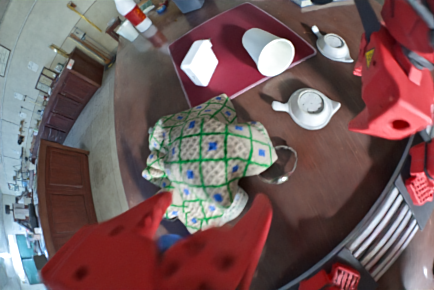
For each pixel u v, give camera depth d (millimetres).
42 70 1378
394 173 158
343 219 183
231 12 369
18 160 2211
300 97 236
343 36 242
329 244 180
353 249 141
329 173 210
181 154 193
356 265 126
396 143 167
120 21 1754
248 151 182
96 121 1994
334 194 200
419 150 94
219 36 354
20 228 2263
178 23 452
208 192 181
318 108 224
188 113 283
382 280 104
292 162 236
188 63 258
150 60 440
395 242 112
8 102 1052
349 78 225
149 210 73
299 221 210
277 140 252
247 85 291
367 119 67
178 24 449
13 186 2454
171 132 224
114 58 2280
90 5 1275
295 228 209
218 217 208
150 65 431
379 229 131
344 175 200
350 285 109
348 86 223
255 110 277
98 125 1931
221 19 373
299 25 286
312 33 270
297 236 204
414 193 103
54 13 863
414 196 103
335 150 214
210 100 300
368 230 140
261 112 272
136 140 368
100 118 1952
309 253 188
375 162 181
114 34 1890
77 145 2185
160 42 452
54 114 1935
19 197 984
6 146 1494
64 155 1433
